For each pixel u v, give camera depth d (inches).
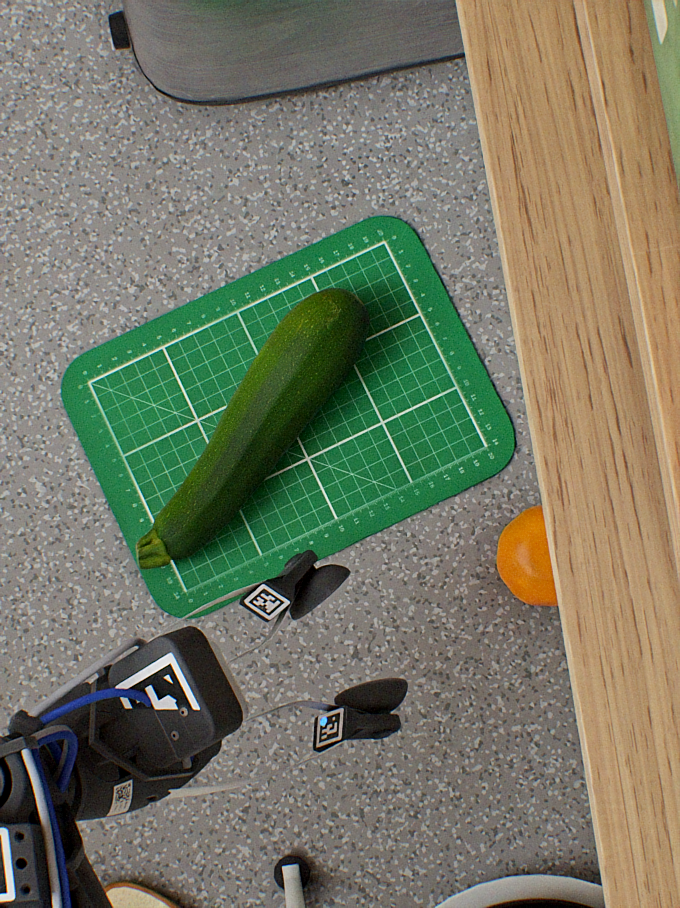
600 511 34.93
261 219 55.18
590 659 34.55
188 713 40.24
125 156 55.47
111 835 52.74
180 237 55.12
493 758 52.99
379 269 54.85
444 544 53.83
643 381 35.26
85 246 55.10
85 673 40.11
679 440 25.47
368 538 53.87
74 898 38.70
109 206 55.26
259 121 55.59
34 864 36.01
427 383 54.38
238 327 54.64
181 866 52.62
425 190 55.27
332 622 53.55
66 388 54.42
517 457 54.17
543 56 36.15
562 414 35.18
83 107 55.69
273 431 52.58
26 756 37.10
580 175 35.82
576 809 52.78
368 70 54.87
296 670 53.36
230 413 52.80
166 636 40.32
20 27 56.06
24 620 53.60
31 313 54.83
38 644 53.50
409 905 52.43
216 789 44.01
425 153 55.43
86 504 54.05
